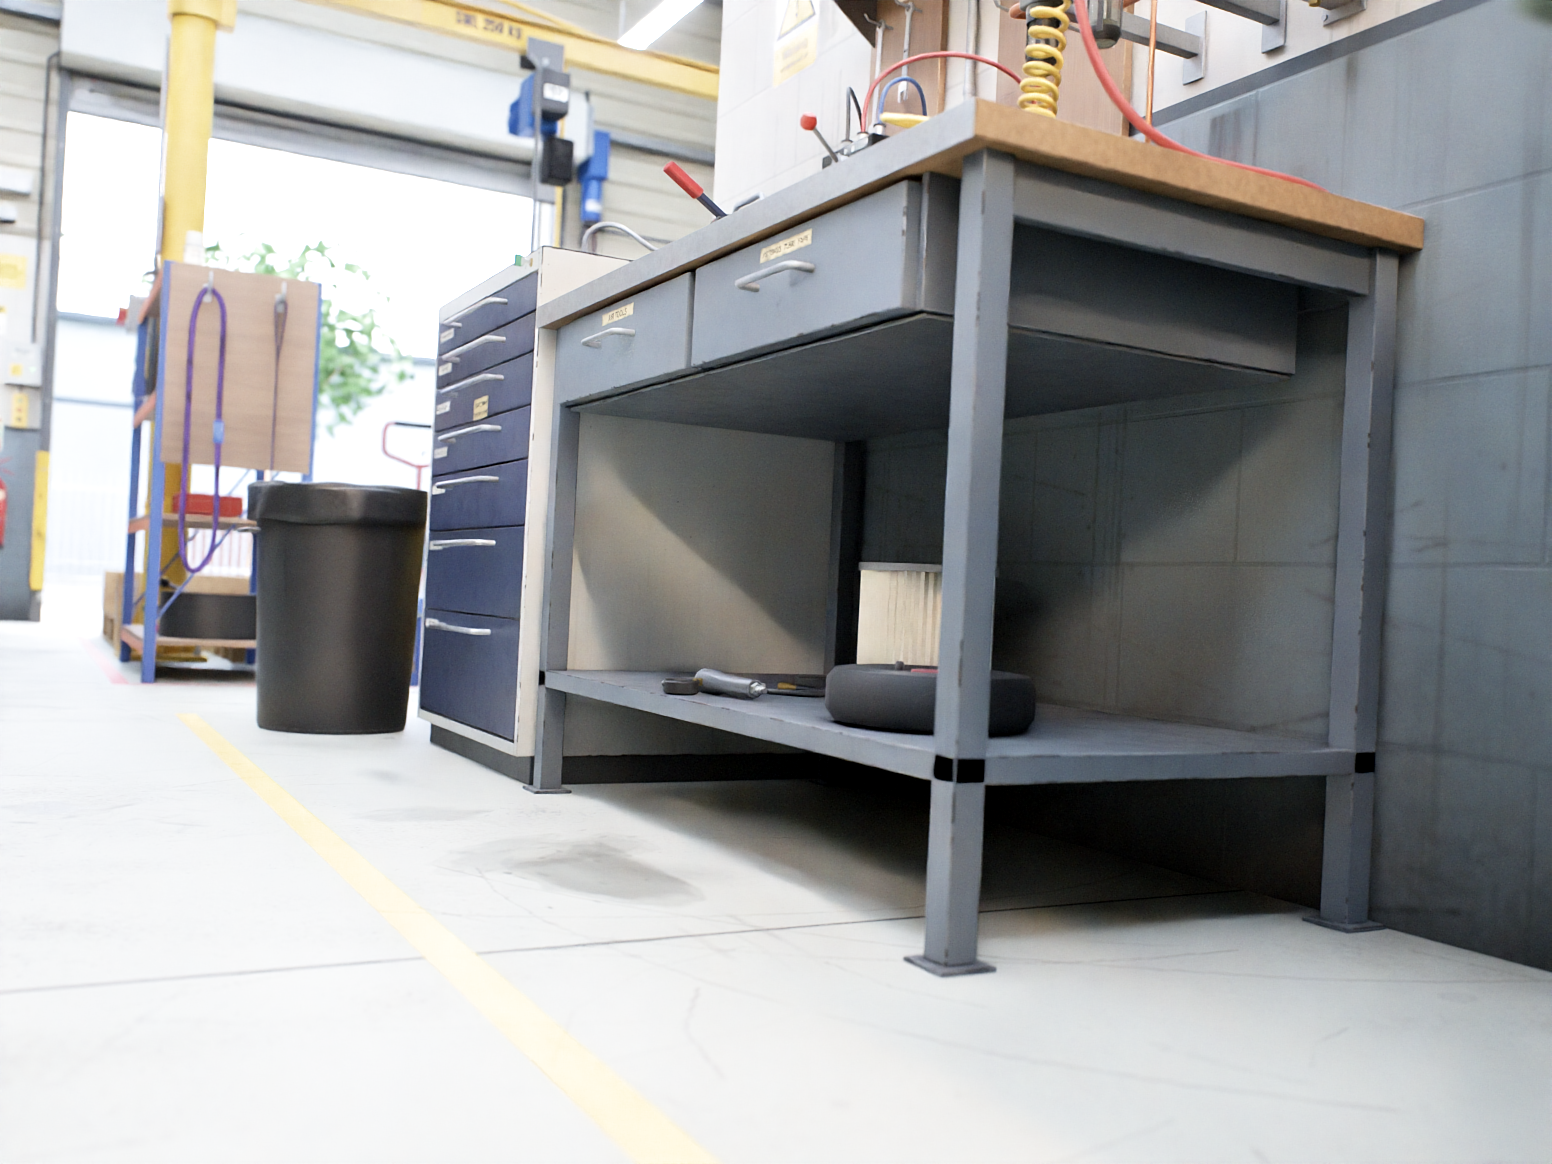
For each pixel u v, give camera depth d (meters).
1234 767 1.592
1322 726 1.810
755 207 1.777
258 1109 0.956
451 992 1.251
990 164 1.409
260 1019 1.148
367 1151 0.896
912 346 1.679
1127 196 1.512
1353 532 1.708
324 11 8.931
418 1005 1.208
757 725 1.773
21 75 8.111
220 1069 1.029
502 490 2.688
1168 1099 1.067
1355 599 1.701
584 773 2.615
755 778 2.793
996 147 1.407
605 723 2.624
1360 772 1.698
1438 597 1.671
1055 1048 1.177
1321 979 1.450
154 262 5.525
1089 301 1.605
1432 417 1.690
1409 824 1.691
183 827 1.979
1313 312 1.854
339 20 8.977
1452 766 1.644
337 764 2.718
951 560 1.423
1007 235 1.421
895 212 1.514
